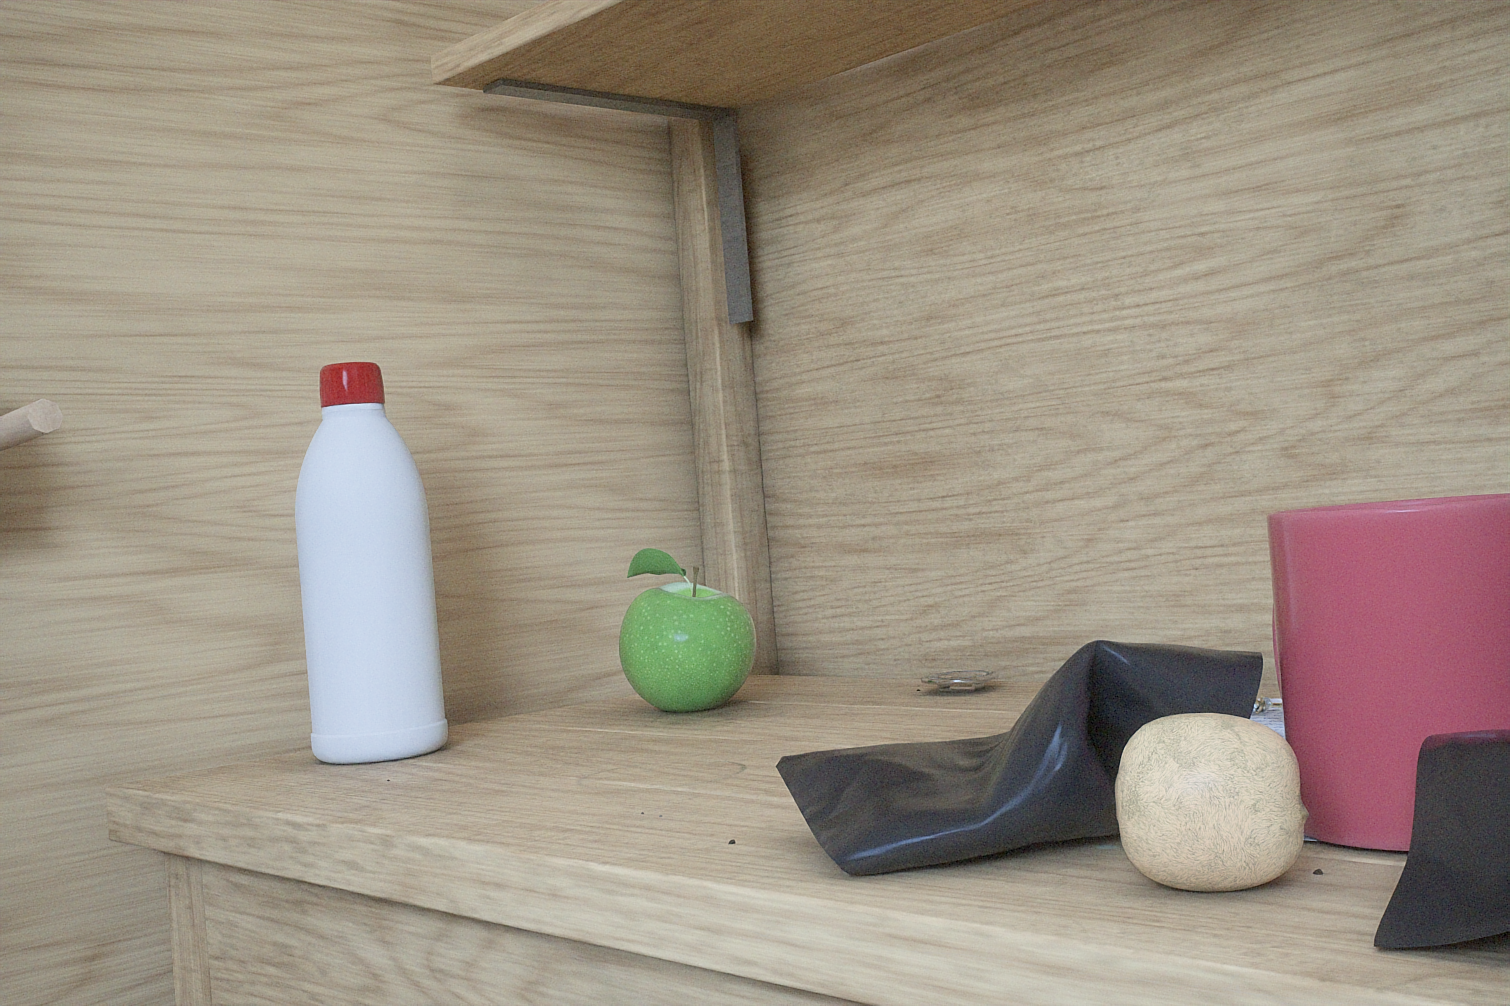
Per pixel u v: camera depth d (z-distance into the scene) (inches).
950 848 19.88
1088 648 20.56
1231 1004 15.44
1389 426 34.03
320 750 34.48
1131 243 38.18
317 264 40.03
